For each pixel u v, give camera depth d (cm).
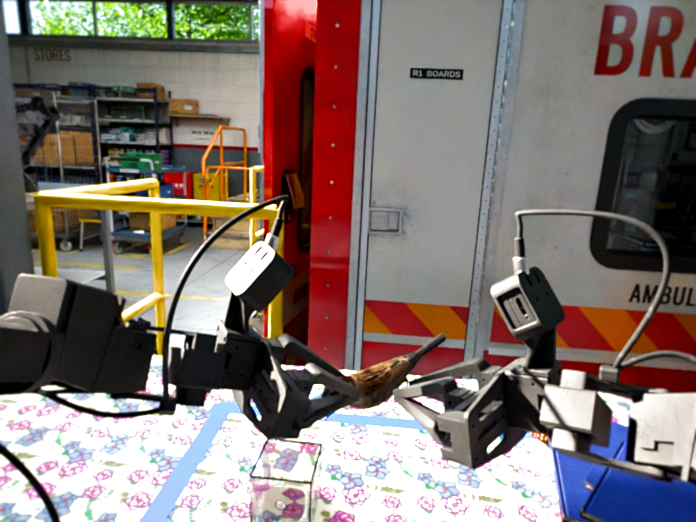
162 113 705.1
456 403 37.8
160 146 716.9
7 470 67.2
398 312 153.3
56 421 79.1
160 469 68.8
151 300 203.7
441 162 141.3
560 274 145.8
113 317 31.7
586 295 146.5
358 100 138.9
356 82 138.4
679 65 129.5
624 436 69.5
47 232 139.4
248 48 667.6
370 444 76.9
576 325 148.9
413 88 137.2
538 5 129.4
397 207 145.6
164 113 704.8
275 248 39.5
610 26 128.8
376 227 147.7
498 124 136.8
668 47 128.7
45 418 79.8
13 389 25.9
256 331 42.3
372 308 153.9
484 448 34.8
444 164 141.3
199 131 705.6
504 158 138.9
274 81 140.9
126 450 72.6
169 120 706.5
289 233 166.9
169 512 60.9
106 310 30.9
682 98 131.3
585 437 33.0
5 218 128.9
